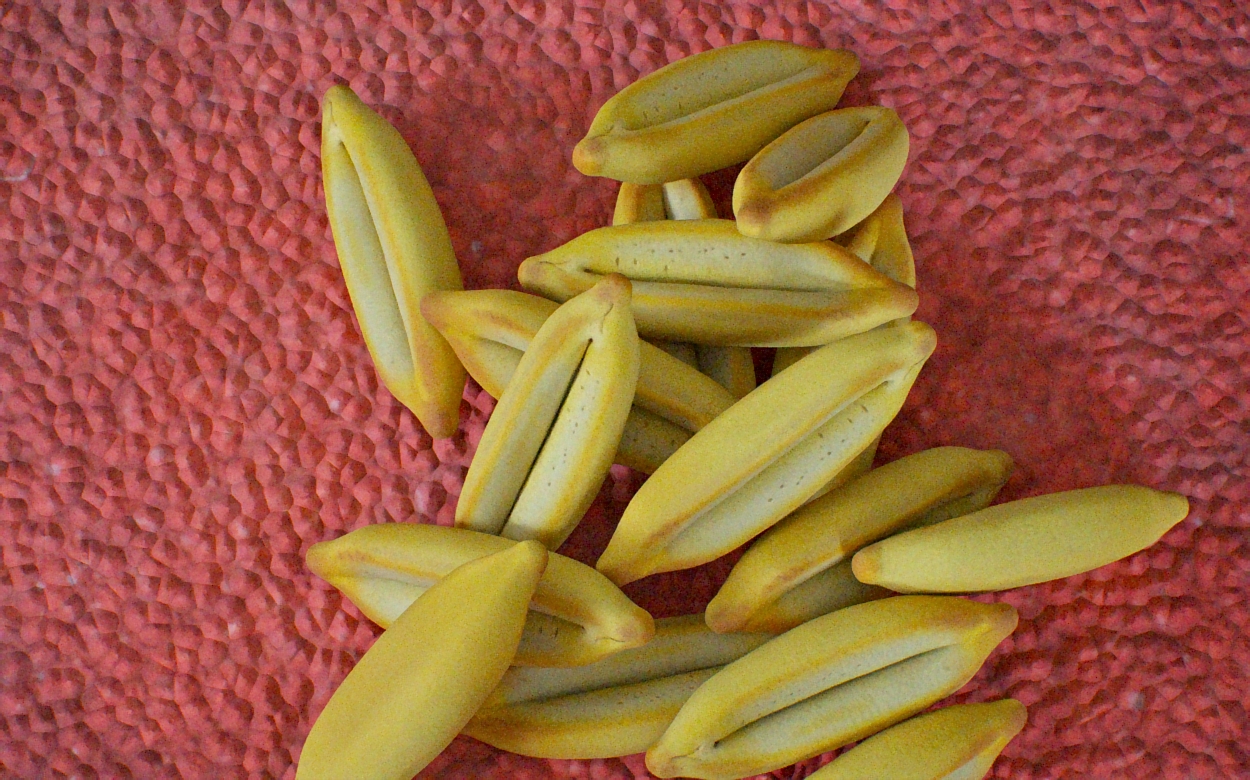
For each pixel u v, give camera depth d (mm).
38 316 827
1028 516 794
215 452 820
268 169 843
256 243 837
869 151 811
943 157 856
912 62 863
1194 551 829
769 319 801
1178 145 861
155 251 834
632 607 768
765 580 781
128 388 823
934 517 813
